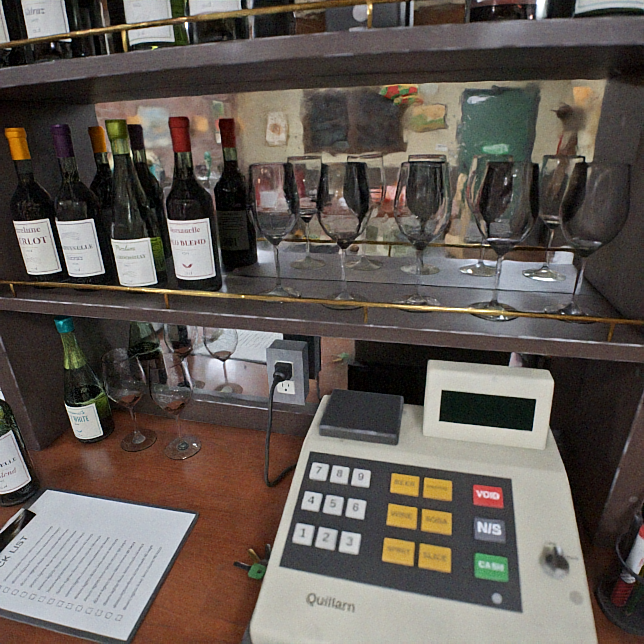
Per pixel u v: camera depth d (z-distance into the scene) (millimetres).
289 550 485
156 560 643
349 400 648
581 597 419
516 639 400
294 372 798
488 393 567
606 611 544
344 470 549
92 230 726
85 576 618
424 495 514
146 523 707
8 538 673
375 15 484
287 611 439
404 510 502
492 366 584
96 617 562
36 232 737
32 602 580
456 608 425
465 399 575
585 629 398
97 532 691
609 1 442
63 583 608
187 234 678
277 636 425
